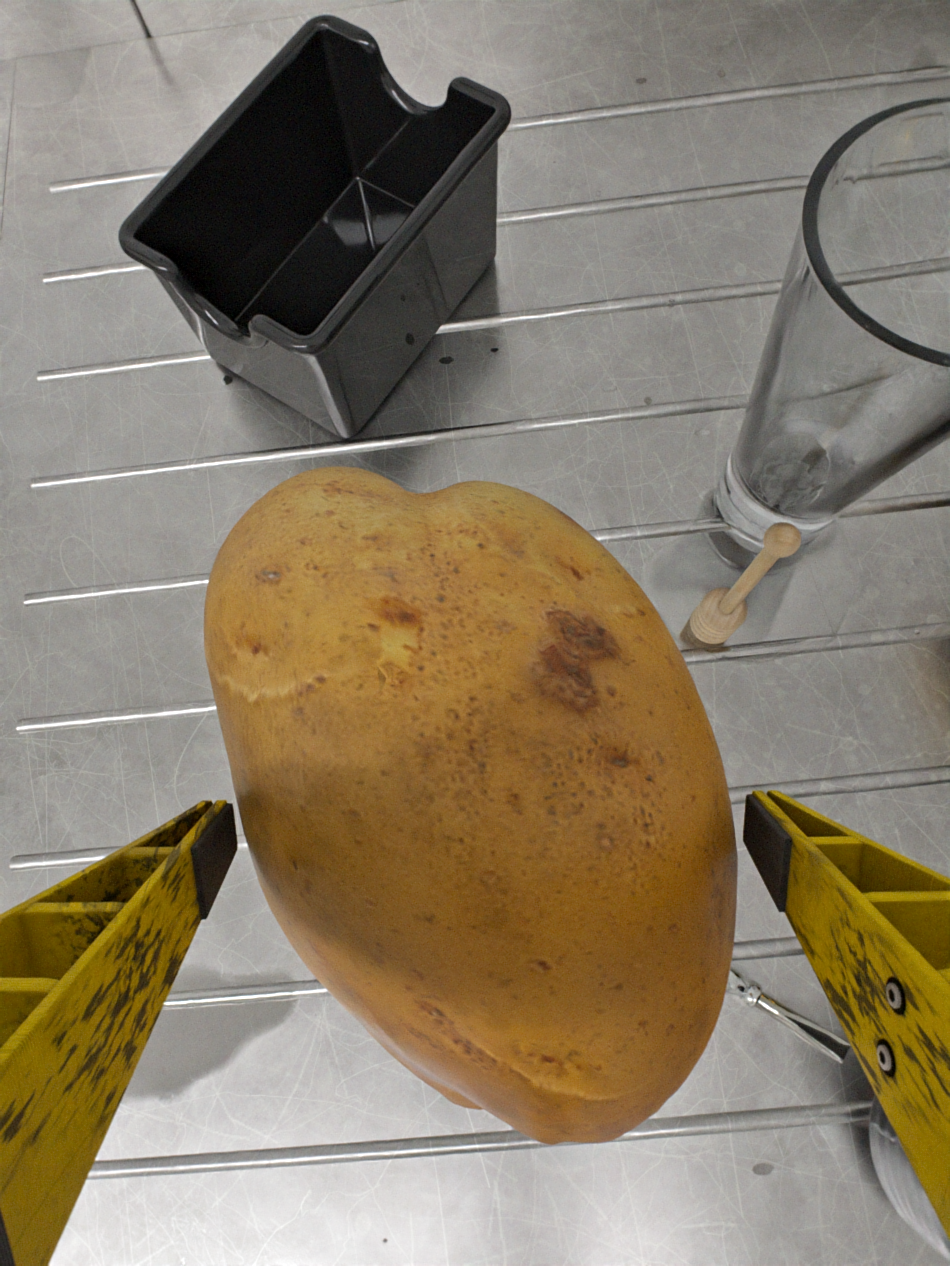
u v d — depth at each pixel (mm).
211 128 358
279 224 423
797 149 446
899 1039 80
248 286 429
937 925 91
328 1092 339
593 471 404
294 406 414
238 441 422
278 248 433
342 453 416
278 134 387
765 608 380
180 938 106
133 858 108
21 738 388
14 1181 68
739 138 451
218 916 360
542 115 461
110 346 444
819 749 361
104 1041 84
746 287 422
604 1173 324
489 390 420
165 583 401
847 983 92
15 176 480
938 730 360
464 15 489
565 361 421
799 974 338
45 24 488
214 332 387
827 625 375
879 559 382
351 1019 345
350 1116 336
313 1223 326
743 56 466
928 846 347
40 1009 74
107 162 478
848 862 106
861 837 106
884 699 365
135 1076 345
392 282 356
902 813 352
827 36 466
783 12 472
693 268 431
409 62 482
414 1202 326
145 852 109
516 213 444
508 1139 327
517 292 434
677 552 390
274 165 396
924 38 461
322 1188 329
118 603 403
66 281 457
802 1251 312
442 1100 335
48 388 439
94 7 481
